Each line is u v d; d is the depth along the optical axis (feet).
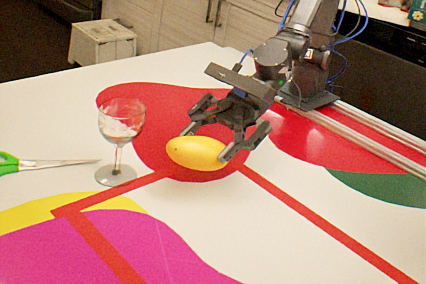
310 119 3.895
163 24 8.717
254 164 3.258
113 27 9.190
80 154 3.136
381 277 2.489
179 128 3.558
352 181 3.212
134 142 3.329
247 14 7.249
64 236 2.493
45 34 10.551
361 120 3.940
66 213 2.642
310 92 4.039
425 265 2.601
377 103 5.921
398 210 2.994
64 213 2.640
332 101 4.094
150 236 2.562
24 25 10.879
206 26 7.922
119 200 2.785
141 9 9.093
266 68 2.918
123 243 2.496
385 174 3.329
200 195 2.907
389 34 5.682
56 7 11.074
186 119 3.685
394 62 5.693
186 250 2.502
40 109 3.574
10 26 10.732
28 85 3.879
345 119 3.975
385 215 2.936
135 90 4.011
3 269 2.267
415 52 5.489
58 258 2.362
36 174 2.908
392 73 5.729
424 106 5.510
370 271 2.517
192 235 2.603
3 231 2.476
